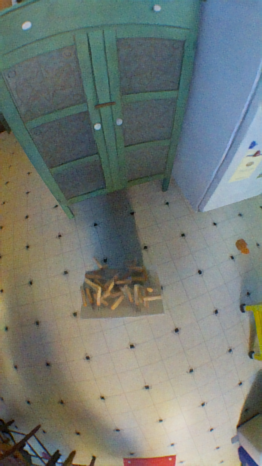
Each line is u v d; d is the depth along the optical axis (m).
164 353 0.977
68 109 0.605
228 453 0.446
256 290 1.117
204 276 1.191
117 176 1.125
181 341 1.006
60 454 0.511
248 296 1.103
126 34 0.353
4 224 1.432
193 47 0.427
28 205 1.512
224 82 0.540
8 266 1.251
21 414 0.695
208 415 0.727
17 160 1.848
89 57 0.418
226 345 0.966
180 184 1.462
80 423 0.728
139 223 1.389
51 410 0.762
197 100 0.790
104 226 1.385
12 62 0.305
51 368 0.924
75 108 0.613
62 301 1.138
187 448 0.576
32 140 0.668
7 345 0.971
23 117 0.553
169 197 1.492
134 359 0.966
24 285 1.185
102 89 0.570
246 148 0.687
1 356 0.923
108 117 0.711
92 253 1.291
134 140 0.903
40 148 0.736
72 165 0.909
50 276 1.218
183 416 0.749
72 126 0.700
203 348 0.974
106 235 1.351
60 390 0.851
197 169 1.115
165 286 1.173
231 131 0.674
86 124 0.717
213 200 1.134
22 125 0.576
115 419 0.759
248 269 1.193
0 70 0.307
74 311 1.109
